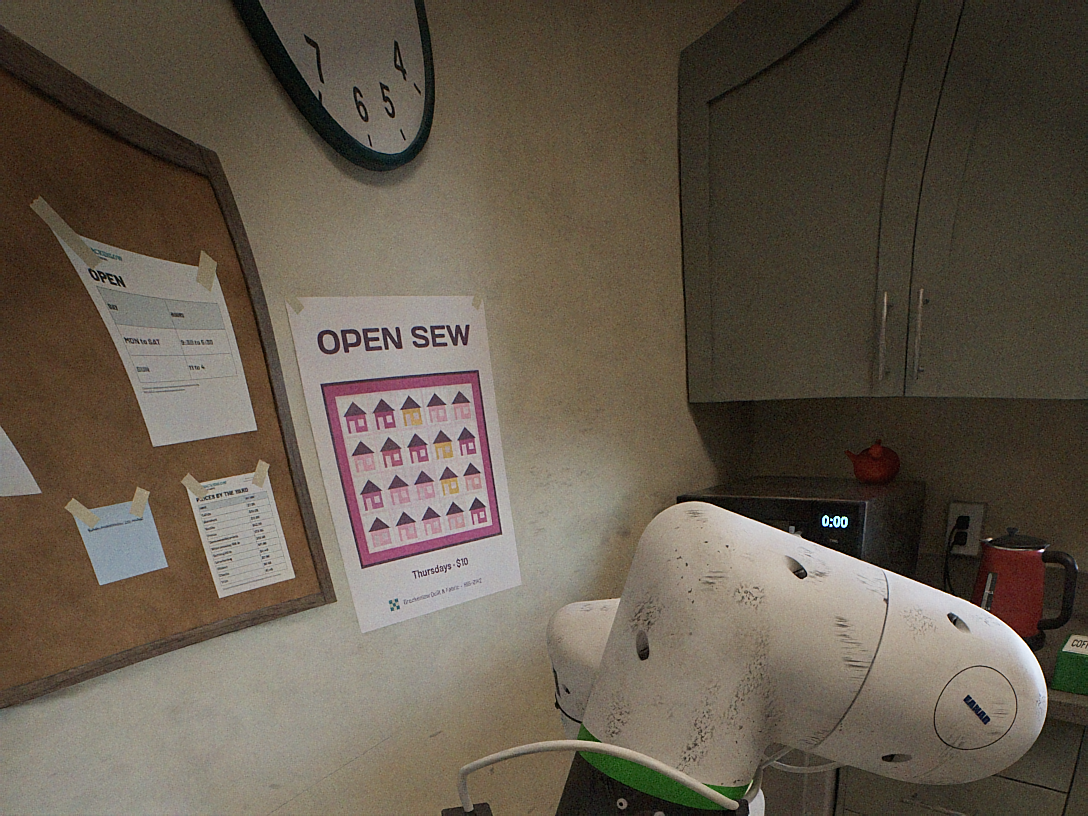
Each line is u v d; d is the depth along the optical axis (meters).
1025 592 1.455
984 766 0.375
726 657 0.342
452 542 1.411
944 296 1.347
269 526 1.126
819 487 1.762
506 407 1.417
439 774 1.552
